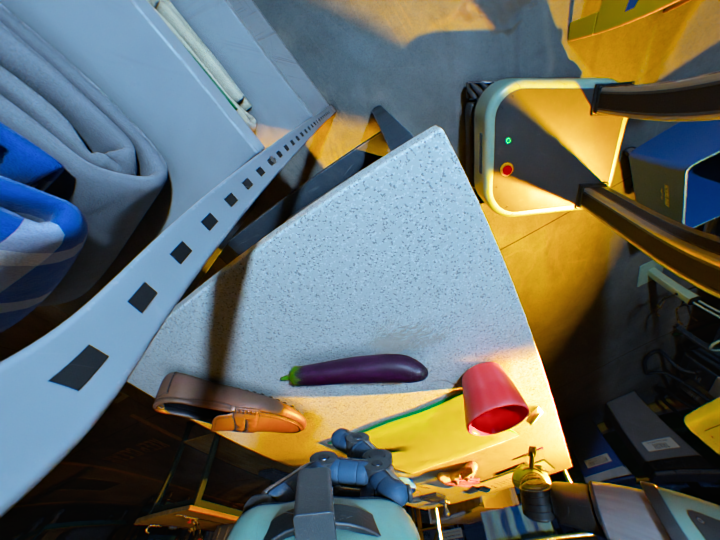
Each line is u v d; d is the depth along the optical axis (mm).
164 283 123
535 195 955
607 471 2199
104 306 92
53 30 210
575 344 1902
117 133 228
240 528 97
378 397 517
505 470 877
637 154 995
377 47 887
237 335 409
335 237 324
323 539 81
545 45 874
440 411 554
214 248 166
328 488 96
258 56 516
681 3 785
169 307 120
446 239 332
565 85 740
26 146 166
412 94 986
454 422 593
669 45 883
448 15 826
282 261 339
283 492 124
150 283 115
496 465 839
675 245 588
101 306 91
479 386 431
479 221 320
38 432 65
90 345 82
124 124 238
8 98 184
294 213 884
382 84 963
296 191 853
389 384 493
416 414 554
